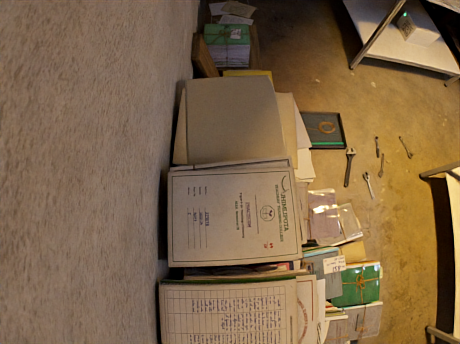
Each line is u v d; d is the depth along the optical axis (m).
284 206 0.482
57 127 0.168
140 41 0.356
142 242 0.376
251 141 0.618
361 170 1.390
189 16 0.892
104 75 0.246
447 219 1.306
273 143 0.617
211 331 0.390
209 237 0.460
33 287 0.126
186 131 0.622
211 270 0.570
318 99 1.522
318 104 1.511
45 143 0.153
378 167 1.399
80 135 0.205
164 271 0.501
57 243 0.162
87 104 0.215
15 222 0.119
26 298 0.117
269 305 0.408
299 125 0.639
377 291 0.955
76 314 0.170
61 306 0.153
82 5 0.178
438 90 1.627
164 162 0.553
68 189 0.185
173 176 0.498
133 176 0.352
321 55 1.642
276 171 0.506
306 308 0.425
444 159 1.436
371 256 1.241
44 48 0.140
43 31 0.134
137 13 0.326
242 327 0.393
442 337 0.935
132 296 0.307
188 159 0.601
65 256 0.171
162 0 0.463
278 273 0.489
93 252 0.219
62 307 0.154
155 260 0.441
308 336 0.406
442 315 1.115
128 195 0.329
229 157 0.605
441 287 1.172
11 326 0.098
